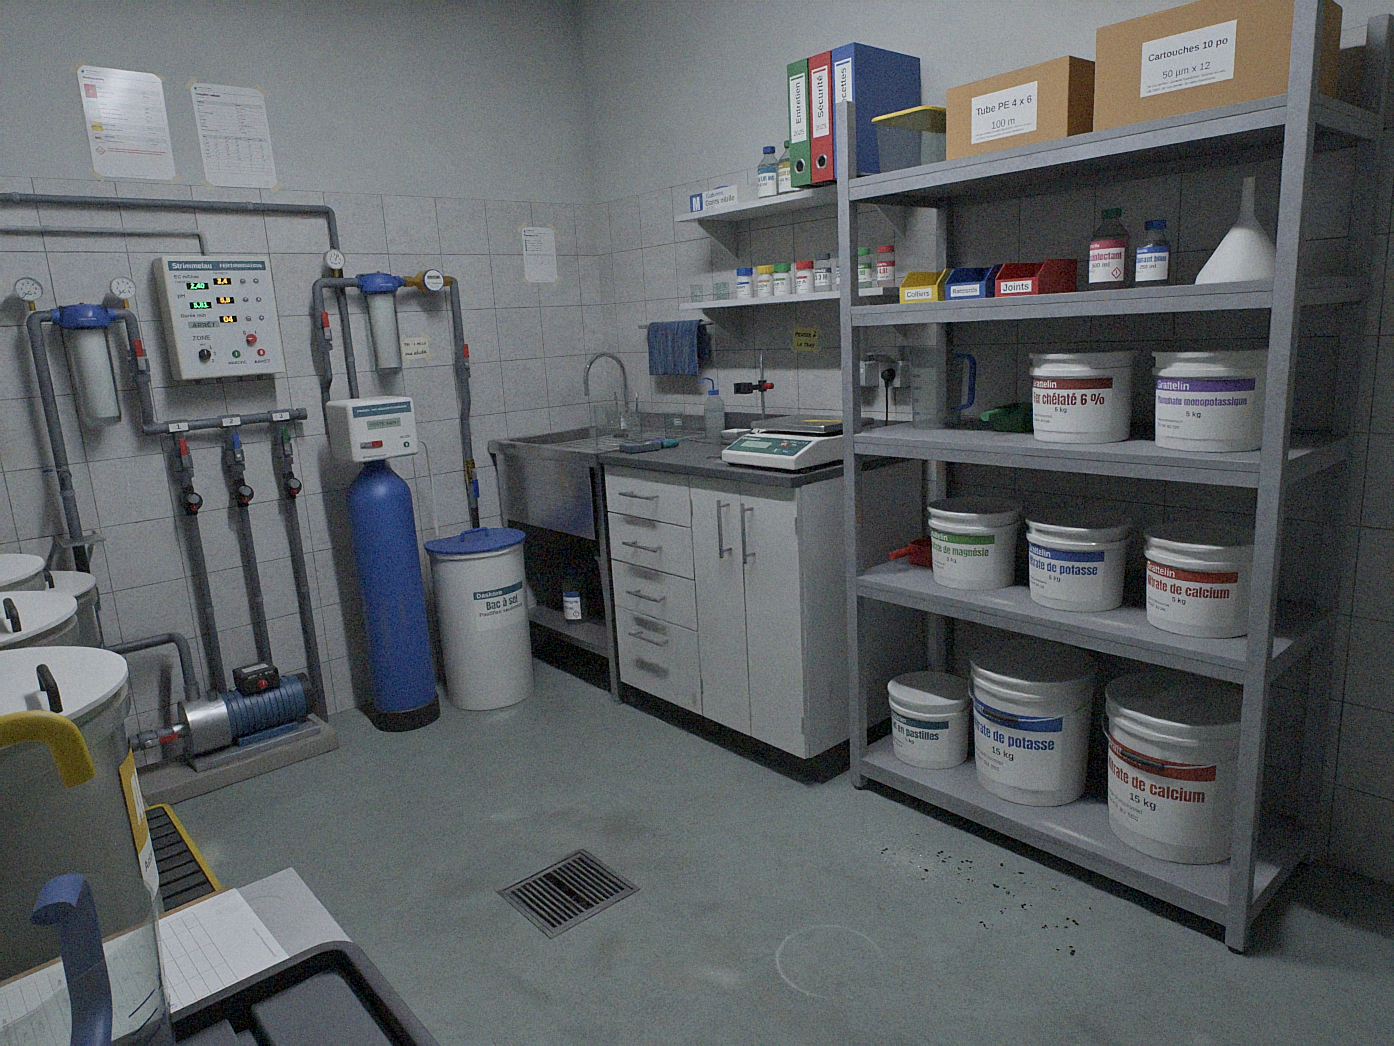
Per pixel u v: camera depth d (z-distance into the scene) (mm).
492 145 3410
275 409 3016
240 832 2506
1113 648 1909
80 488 2685
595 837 2382
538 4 3464
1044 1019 1691
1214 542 1831
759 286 2931
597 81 3574
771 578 2490
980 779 2333
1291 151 1518
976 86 2010
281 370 2896
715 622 2706
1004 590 2227
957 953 1877
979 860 2189
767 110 2954
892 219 2601
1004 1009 1720
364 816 2553
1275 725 2133
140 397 2685
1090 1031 1657
